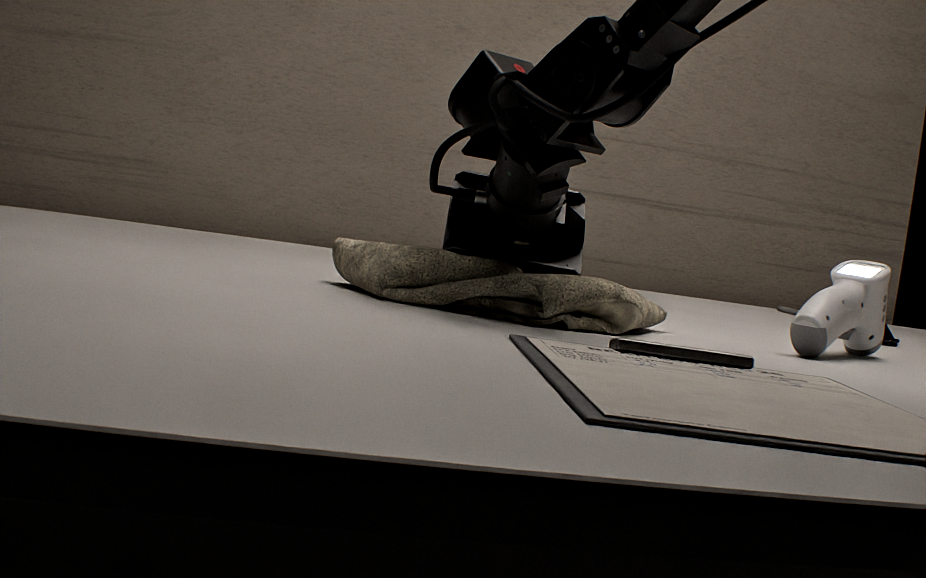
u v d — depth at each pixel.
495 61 1.009
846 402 0.739
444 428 0.496
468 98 1.021
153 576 0.424
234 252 1.343
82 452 0.404
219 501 0.416
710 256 1.905
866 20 1.921
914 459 0.570
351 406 0.515
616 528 0.448
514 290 0.995
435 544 0.444
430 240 1.807
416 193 1.795
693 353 0.850
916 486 0.515
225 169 1.732
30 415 0.405
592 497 0.444
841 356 1.148
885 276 1.136
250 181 1.741
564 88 0.946
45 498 0.403
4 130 1.659
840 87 1.923
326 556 0.436
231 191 1.737
